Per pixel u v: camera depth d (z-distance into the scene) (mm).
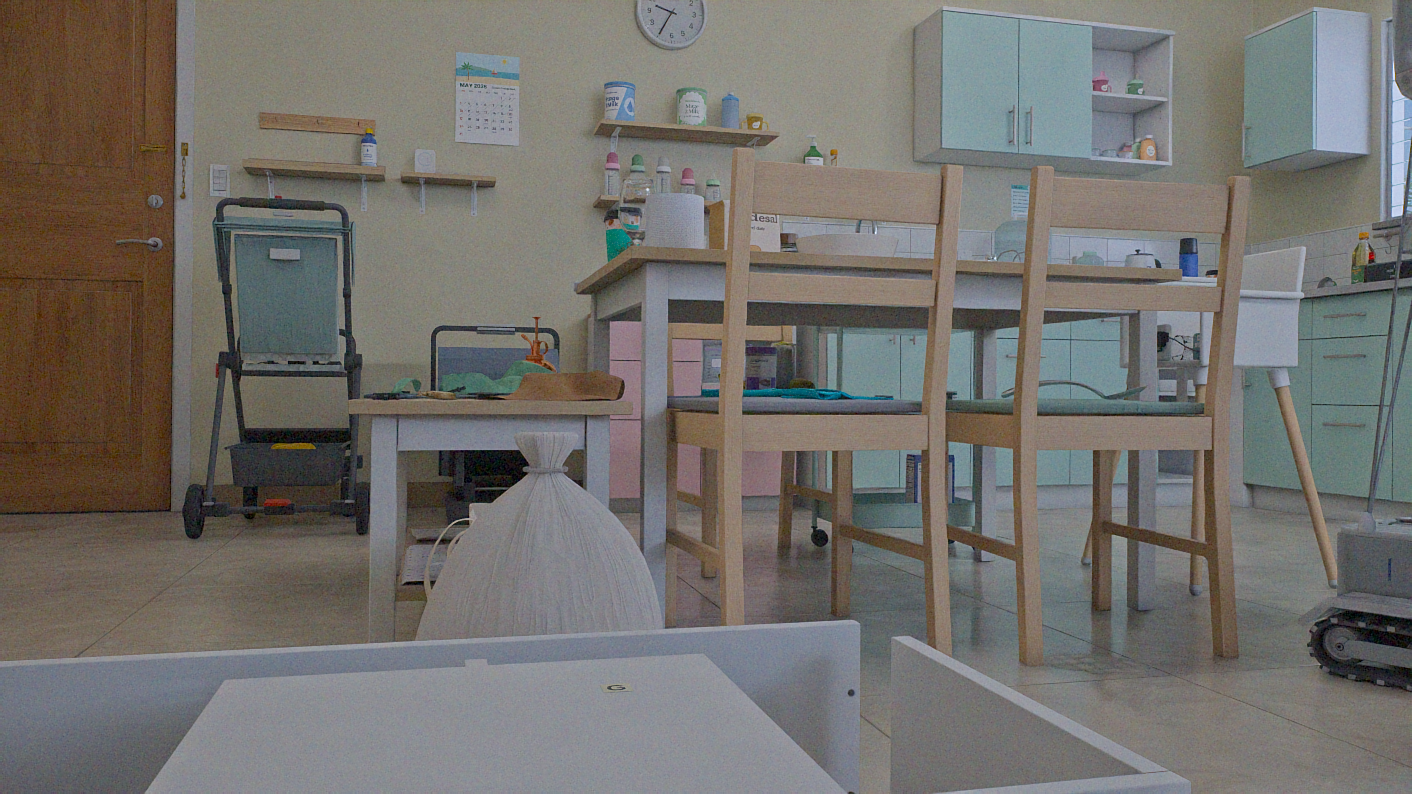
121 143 4023
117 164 4019
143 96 4047
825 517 3224
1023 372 1890
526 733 572
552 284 4421
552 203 4422
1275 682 1774
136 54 4041
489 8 4361
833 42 4735
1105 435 1933
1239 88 5268
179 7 4060
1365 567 1854
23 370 3939
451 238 4320
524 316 4392
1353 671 1797
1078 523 3931
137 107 4041
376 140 4249
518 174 4388
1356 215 4677
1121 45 5004
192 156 4070
